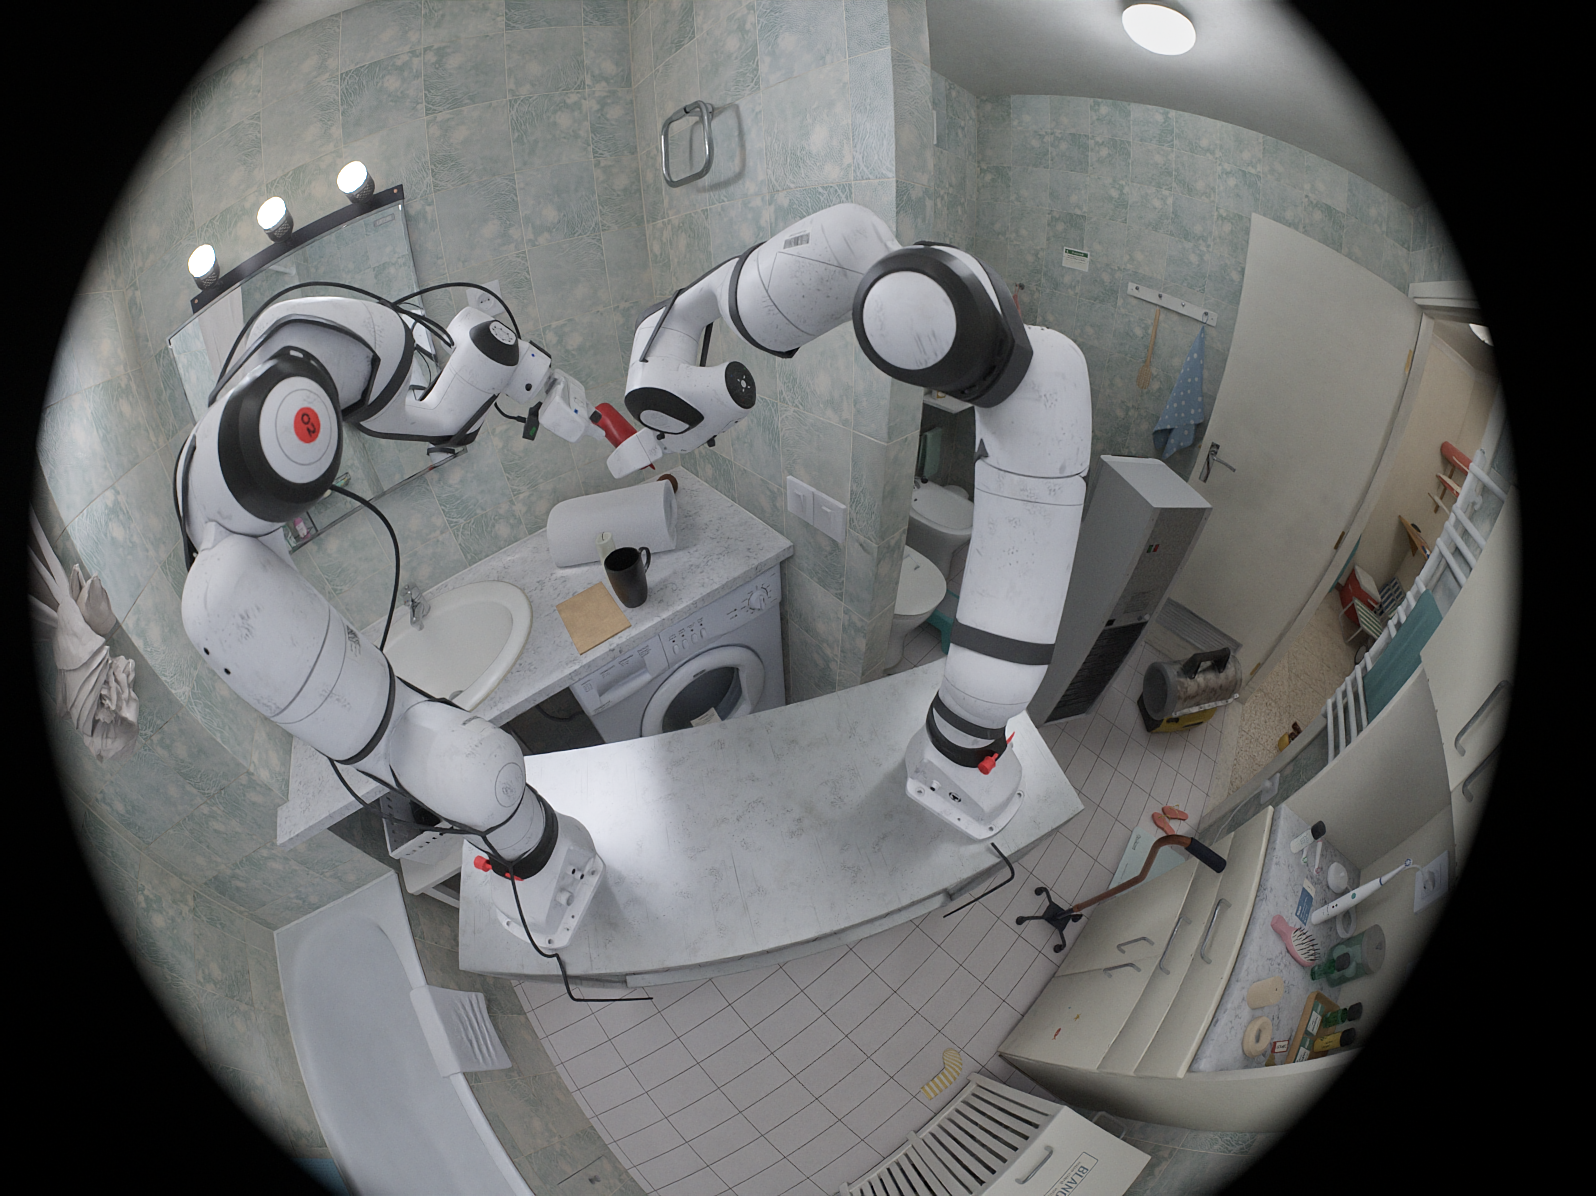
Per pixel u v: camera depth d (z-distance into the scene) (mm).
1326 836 276
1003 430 316
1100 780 1317
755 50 441
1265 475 1015
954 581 2247
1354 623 1439
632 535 1022
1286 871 289
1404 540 978
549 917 446
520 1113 408
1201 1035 190
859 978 955
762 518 1147
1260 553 1127
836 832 595
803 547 1051
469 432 521
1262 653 1205
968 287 239
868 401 696
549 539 1006
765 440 982
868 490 792
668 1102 645
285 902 476
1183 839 529
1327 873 228
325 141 308
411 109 407
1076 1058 388
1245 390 971
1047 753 646
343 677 221
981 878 840
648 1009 883
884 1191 329
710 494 1272
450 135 511
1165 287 1185
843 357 692
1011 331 262
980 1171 256
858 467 786
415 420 409
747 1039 822
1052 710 1486
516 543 1152
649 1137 541
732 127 583
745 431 1031
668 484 1128
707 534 1122
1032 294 1740
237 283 312
